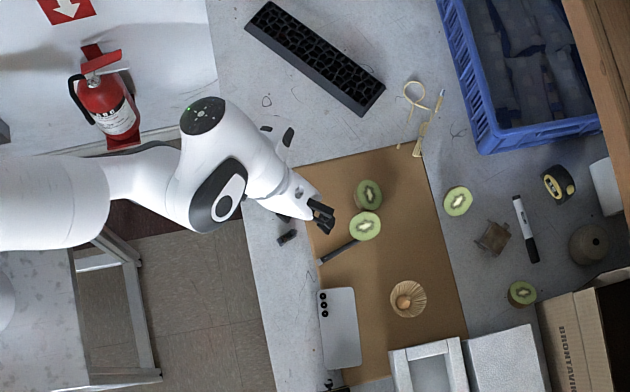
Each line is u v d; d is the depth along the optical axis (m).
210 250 2.347
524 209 1.468
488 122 1.383
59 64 1.730
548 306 1.359
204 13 1.663
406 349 1.346
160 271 2.327
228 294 2.320
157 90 2.034
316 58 1.509
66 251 1.431
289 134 1.177
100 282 2.312
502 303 1.439
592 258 1.395
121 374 1.711
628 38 0.949
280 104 1.509
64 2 1.458
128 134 1.945
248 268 2.339
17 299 1.406
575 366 1.263
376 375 1.402
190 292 2.316
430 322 1.427
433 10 1.566
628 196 0.941
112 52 1.597
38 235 0.825
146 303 2.304
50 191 0.825
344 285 1.437
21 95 1.842
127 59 1.800
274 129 1.174
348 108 1.510
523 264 1.457
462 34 1.544
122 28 1.638
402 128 1.507
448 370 1.374
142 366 2.127
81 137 2.246
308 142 1.494
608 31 0.950
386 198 1.475
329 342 1.405
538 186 1.492
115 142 1.970
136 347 2.273
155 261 2.333
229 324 2.300
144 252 2.337
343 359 1.399
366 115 1.510
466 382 1.335
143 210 2.366
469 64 1.431
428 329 1.424
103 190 0.892
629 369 1.413
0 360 1.378
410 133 1.506
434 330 1.424
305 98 1.514
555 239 1.470
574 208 1.485
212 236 2.356
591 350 1.169
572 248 1.430
